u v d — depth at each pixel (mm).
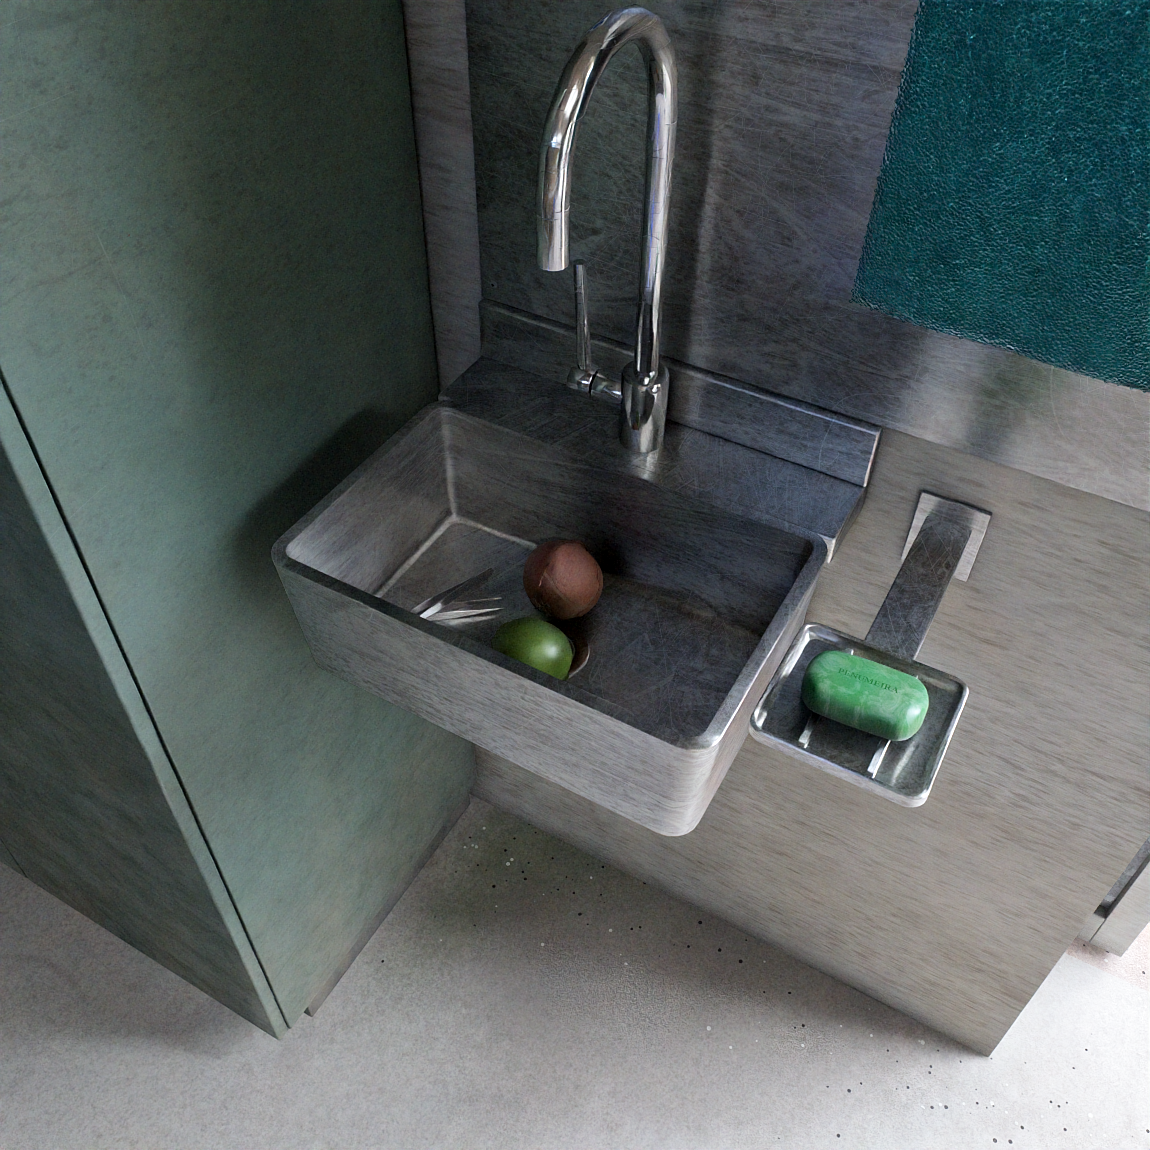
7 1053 1443
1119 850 1090
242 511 941
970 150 650
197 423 853
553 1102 1408
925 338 843
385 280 1003
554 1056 1449
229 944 1213
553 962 1540
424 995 1504
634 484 966
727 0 757
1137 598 898
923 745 772
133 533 835
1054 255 666
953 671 1050
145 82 699
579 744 827
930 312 727
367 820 1385
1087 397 808
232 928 1186
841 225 819
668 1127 1388
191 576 913
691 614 1017
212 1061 1439
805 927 1480
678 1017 1487
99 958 1536
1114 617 920
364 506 972
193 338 817
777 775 1296
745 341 928
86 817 1178
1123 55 583
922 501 939
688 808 825
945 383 859
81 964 1529
